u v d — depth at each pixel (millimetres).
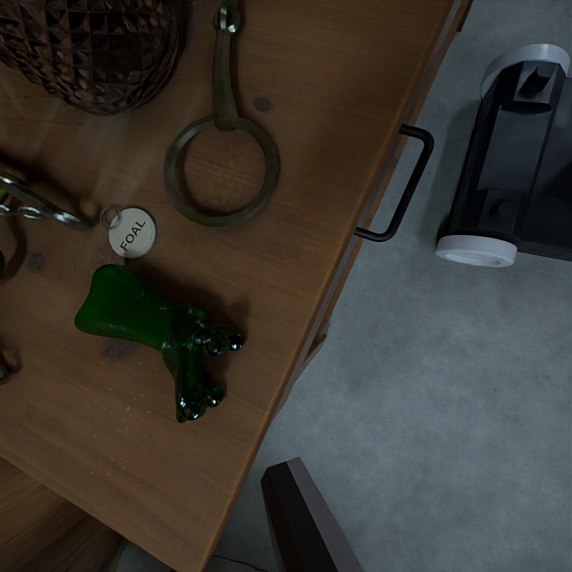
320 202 185
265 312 190
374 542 1010
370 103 180
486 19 980
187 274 202
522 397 933
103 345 214
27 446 225
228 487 193
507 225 763
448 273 984
